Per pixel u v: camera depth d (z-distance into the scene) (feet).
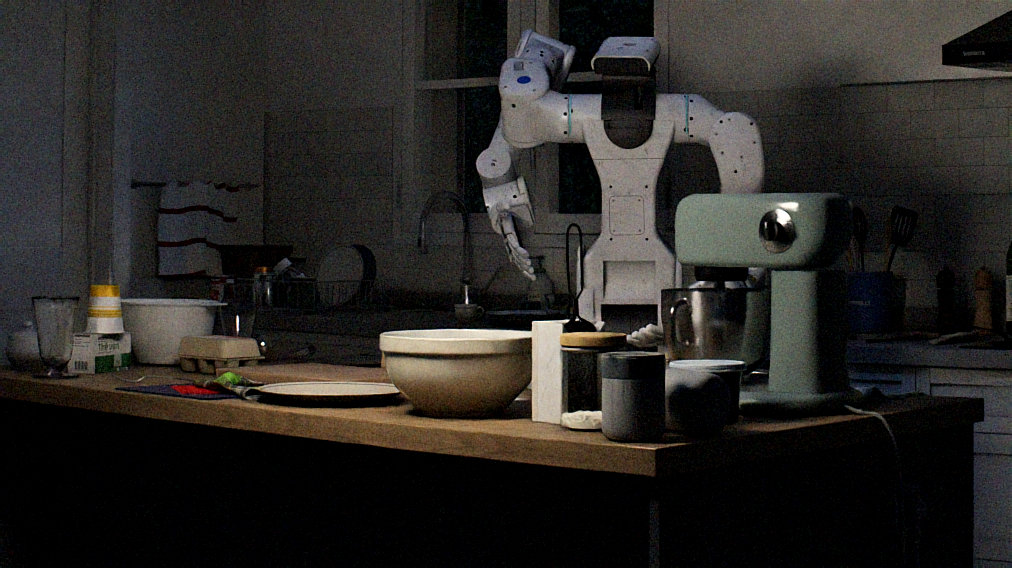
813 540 10.055
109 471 12.872
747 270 11.130
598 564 10.329
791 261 10.678
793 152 18.967
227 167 23.058
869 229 18.373
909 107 18.219
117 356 12.913
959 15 18.008
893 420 10.635
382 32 22.442
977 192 17.725
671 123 13.926
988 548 15.179
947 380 15.526
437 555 11.025
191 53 22.754
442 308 21.475
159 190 22.266
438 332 10.991
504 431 9.755
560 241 20.632
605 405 9.365
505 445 9.631
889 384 15.870
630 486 10.241
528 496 10.652
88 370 12.655
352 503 11.461
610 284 14.040
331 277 21.686
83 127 21.937
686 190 19.693
